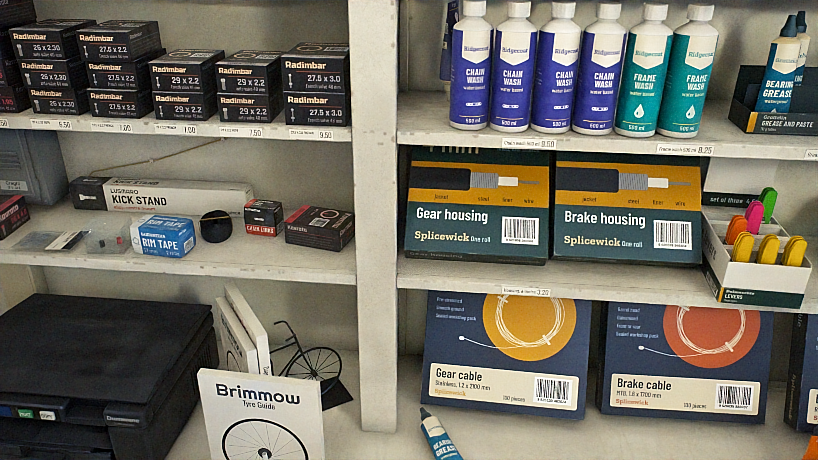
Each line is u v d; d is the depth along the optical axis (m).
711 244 1.160
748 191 1.231
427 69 1.267
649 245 1.172
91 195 1.414
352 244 1.290
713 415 1.338
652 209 1.185
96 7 1.287
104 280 1.586
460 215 1.204
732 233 1.108
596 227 1.187
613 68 0.983
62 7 1.295
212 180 1.429
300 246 1.282
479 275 1.182
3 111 1.138
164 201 1.401
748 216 1.142
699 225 1.172
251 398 1.085
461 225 1.197
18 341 1.316
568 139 1.023
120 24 1.111
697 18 0.952
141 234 1.228
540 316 1.347
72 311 1.414
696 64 0.965
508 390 1.353
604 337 1.357
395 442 1.317
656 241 1.173
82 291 1.609
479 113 1.042
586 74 0.998
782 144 0.997
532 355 1.348
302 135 1.071
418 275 1.181
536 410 1.345
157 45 1.151
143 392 1.193
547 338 1.345
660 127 1.032
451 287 1.169
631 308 1.334
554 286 1.148
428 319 1.377
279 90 1.130
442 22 1.224
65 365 1.252
